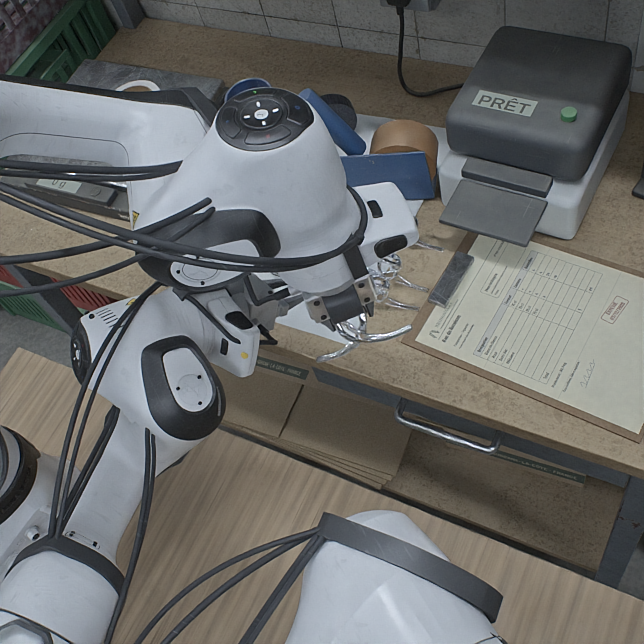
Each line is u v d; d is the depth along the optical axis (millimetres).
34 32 1461
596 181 1075
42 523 968
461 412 985
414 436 1716
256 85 1269
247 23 1470
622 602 836
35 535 951
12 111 577
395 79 1323
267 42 1449
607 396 939
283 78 1385
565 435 929
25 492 932
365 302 742
